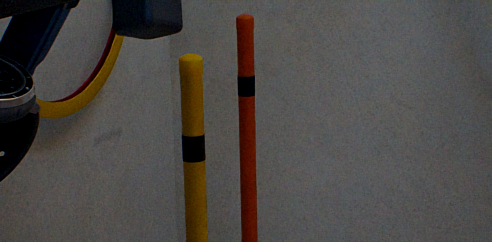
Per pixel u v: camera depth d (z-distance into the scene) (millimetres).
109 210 1500
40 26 411
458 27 1499
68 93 1356
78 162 1396
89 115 1419
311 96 1611
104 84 1458
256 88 1643
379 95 1570
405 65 1543
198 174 1041
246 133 1380
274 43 1612
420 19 1517
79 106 1308
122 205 1542
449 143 1548
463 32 1499
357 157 1608
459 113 1531
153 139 1640
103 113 1460
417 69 1538
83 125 1403
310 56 1595
